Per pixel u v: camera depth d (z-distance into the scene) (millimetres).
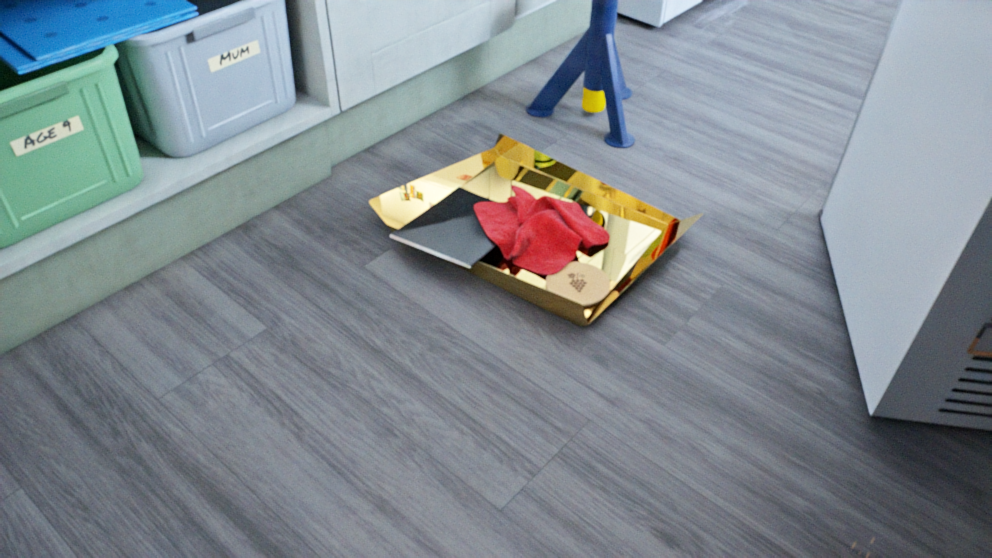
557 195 1397
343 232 1309
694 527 921
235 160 1184
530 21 1707
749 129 1578
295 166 1351
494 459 985
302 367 1090
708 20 1954
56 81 938
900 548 907
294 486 950
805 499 953
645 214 1360
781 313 1190
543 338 1140
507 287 1204
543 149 1508
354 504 934
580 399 1059
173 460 973
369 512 926
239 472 963
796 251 1299
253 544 893
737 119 1606
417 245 1222
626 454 995
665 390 1074
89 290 1153
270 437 1002
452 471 971
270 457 980
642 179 1441
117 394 1048
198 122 1143
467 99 1641
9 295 1062
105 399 1041
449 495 946
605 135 1543
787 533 918
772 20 1962
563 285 1215
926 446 1014
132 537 896
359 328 1147
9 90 909
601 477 969
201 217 1248
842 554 900
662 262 1271
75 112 983
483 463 980
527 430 1019
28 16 1024
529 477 967
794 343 1144
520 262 1257
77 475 955
